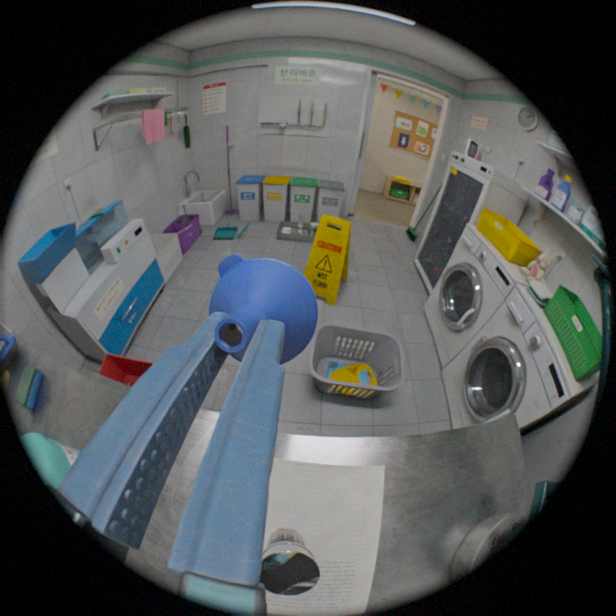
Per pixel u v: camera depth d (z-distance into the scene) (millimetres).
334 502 210
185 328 1445
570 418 355
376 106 2611
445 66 941
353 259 2150
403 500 207
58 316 758
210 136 2009
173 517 166
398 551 151
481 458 233
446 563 116
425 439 268
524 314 665
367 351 1308
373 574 128
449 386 1203
